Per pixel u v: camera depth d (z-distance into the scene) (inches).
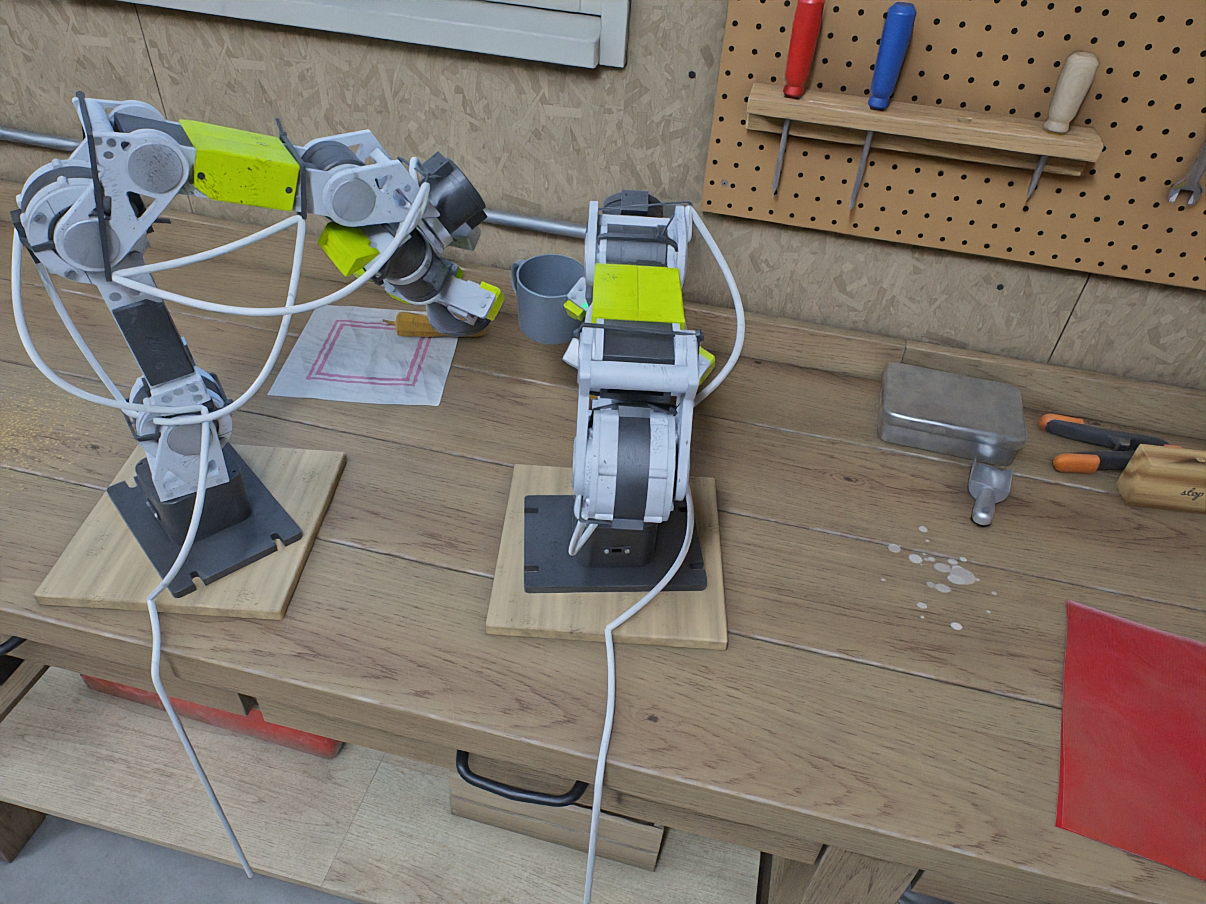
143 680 37.13
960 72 35.72
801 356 46.00
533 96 41.49
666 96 40.02
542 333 38.43
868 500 38.81
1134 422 43.89
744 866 51.12
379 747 35.98
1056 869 26.73
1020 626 33.87
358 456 39.01
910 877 32.39
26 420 39.52
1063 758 29.57
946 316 43.65
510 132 42.90
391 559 34.54
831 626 33.31
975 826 27.61
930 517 38.22
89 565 32.67
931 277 42.54
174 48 44.31
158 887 58.11
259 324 46.43
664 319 24.17
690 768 28.52
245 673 30.49
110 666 37.02
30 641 37.27
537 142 42.90
